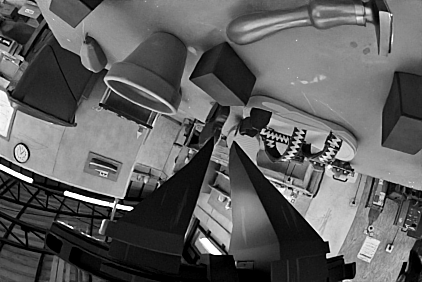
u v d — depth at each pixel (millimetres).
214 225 2926
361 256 944
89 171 1887
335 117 187
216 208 3043
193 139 4282
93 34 204
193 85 316
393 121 73
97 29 186
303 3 70
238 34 107
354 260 990
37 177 3129
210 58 164
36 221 1983
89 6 81
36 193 2706
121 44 226
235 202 84
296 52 123
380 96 97
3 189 1868
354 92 121
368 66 81
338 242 1257
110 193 2141
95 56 254
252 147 427
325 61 112
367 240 977
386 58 59
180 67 184
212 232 2887
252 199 64
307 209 1761
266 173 1944
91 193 4318
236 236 76
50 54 604
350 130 191
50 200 2945
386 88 83
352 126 179
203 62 175
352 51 81
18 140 1153
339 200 1465
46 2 95
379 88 90
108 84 173
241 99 188
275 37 118
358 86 110
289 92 196
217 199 2887
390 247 672
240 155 87
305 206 1785
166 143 5687
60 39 235
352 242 1119
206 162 74
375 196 876
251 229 60
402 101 55
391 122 78
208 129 332
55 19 149
